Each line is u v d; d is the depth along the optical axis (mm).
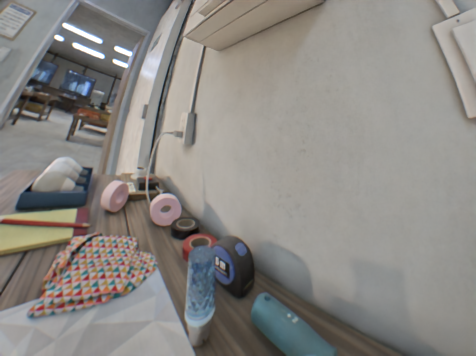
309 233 132
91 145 1892
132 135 621
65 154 1164
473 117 101
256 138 265
